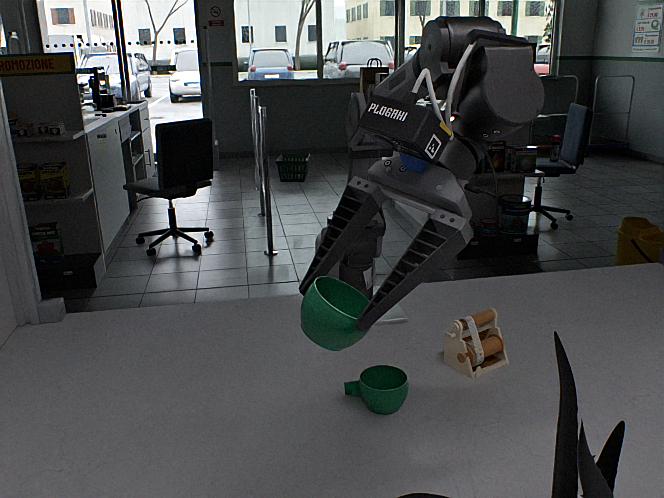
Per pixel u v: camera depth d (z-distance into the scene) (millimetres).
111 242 4136
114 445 727
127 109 4933
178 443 730
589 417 763
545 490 638
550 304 1104
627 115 7244
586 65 7898
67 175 3293
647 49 6761
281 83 7391
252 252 3973
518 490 640
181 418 781
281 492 645
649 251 3265
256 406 805
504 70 497
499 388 836
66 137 3120
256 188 5756
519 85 498
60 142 3358
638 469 665
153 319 1075
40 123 3174
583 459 268
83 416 787
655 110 6735
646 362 892
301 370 895
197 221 4728
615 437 347
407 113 485
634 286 1178
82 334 1020
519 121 494
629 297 1127
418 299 1139
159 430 756
